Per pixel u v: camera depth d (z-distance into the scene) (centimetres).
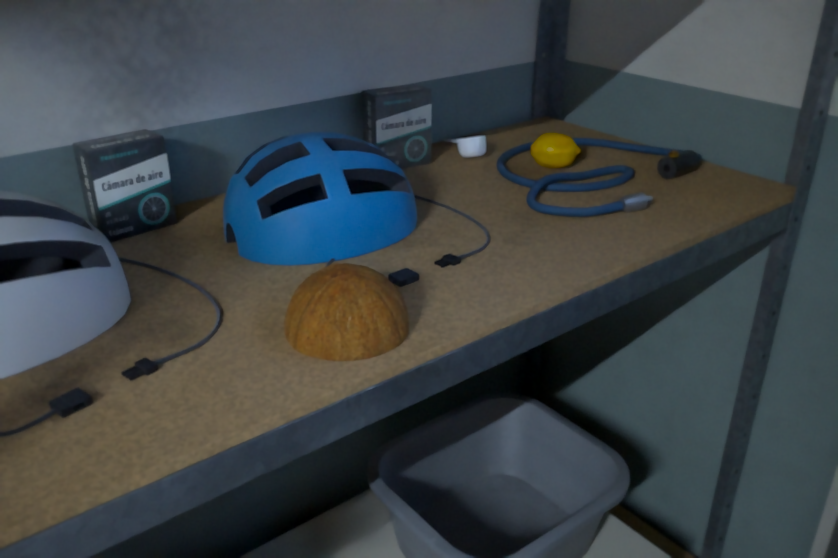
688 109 120.7
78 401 62.0
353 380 66.0
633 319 141.7
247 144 106.8
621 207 98.5
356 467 144.6
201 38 97.6
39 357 67.7
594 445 127.2
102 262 74.5
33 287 66.6
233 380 66.0
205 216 98.6
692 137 121.5
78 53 89.3
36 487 54.3
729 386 129.3
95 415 61.6
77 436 59.3
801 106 104.7
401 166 114.8
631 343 143.7
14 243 66.7
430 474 133.5
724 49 113.3
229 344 71.1
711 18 113.6
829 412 116.4
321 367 67.7
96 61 90.8
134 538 118.6
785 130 109.6
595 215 98.8
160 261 86.8
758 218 101.4
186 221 97.1
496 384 162.8
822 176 107.3
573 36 134.3
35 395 64.0
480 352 74.8
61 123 90.8
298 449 64.2
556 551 115.9
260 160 86.0
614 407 151.9
